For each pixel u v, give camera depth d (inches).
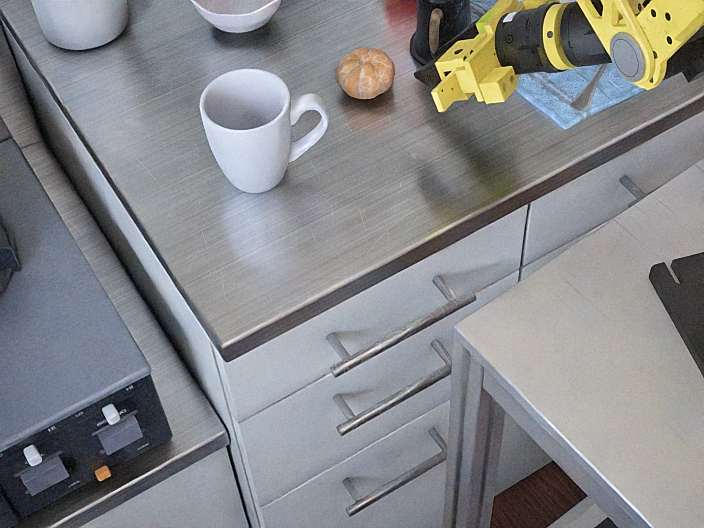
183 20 48.81
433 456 53.69
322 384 45.50
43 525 44.37
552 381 36.37
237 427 44.53
